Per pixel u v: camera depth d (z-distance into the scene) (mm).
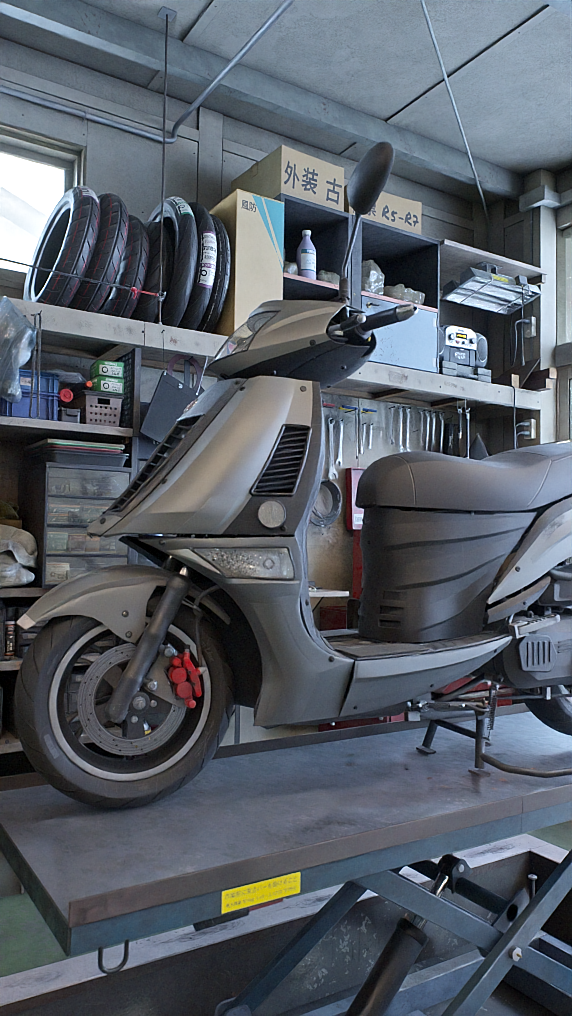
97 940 1120
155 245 2496
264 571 1543
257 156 3178
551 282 3509
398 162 3470
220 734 1614
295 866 1301
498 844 2606
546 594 1897
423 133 3222
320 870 1331
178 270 2461
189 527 1492
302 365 1679
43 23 2426
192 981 1910
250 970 1997
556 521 1871
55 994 1728
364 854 1383
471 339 3249
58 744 1501
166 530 1493
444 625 1787
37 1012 1710
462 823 1509
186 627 1601
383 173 1498
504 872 2506
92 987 1773
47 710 1492
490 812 1551
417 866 2008
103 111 2832
